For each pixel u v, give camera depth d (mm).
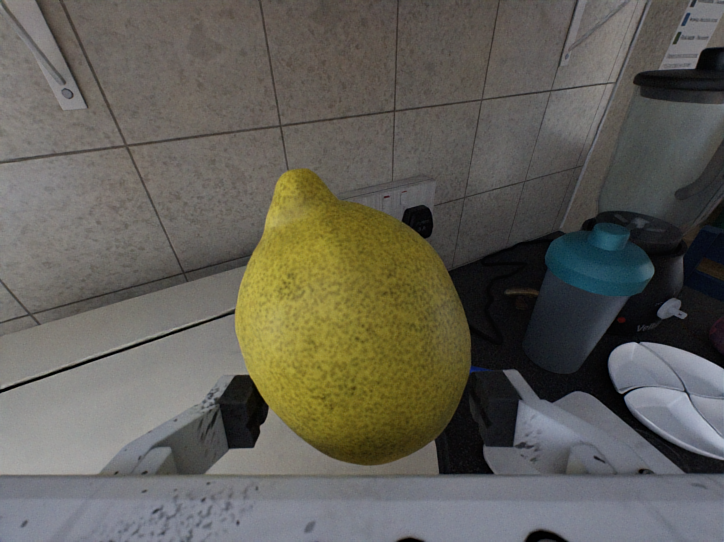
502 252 668
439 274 88
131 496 58
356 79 360
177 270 379
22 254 302
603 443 73
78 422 216
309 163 386
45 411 218
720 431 351
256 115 333
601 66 531
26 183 278
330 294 73
